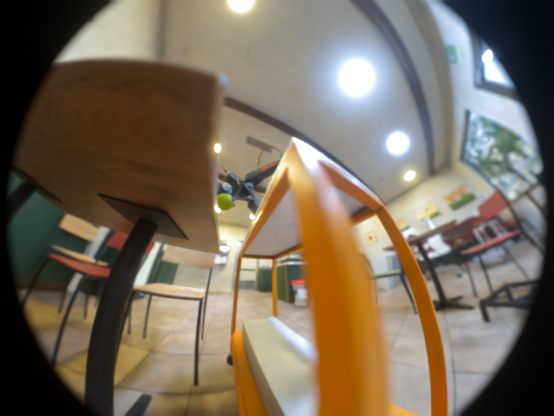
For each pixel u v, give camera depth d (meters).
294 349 0.242
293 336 0.324
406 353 0.214
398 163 1.958
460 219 1.188
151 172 0.109
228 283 3.330
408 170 2.070
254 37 0.555
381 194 3.029
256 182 0.538
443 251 0.853
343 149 1.891
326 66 0.815
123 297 0.117
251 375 0.190
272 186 0.196
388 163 2.014
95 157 0.060
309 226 0.068
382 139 1.570
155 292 0.329
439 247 0.984
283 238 0.478
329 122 1.485
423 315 0.089
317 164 0.108
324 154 1.911
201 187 0.145
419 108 0.856
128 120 0.050
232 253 3.981
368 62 0.646
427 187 2.086
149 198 0.153
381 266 1.683
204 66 0.749
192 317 0.877
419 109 0.871
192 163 0.109
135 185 0.121
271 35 0.545
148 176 0.113
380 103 1.060
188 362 0.295
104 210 0.170
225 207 0.332
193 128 0.077
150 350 0.260
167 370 0.197
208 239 0.355
